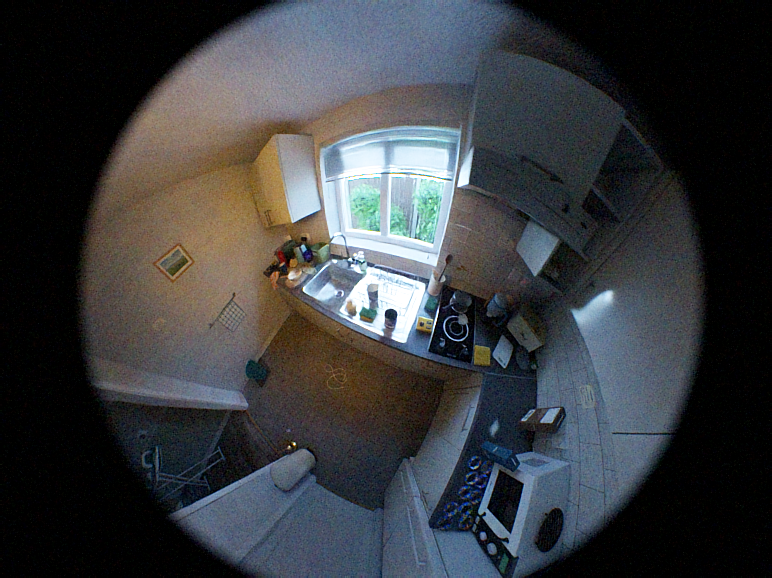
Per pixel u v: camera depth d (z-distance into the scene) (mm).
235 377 641
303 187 599
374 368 1369
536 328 500
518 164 93
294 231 1227
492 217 495
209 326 403
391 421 938
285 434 555
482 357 595
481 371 549
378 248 1057
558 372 245
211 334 420
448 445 394
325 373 1259
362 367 1367
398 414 999
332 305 1044
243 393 667
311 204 763
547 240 244
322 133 331
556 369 270
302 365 1268
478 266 762
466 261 783
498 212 454
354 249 1114
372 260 1132
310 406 930
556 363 290
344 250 1169
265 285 1198
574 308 185
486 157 127
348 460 530
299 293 892
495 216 480
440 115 177
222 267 525
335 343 1541
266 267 1146
